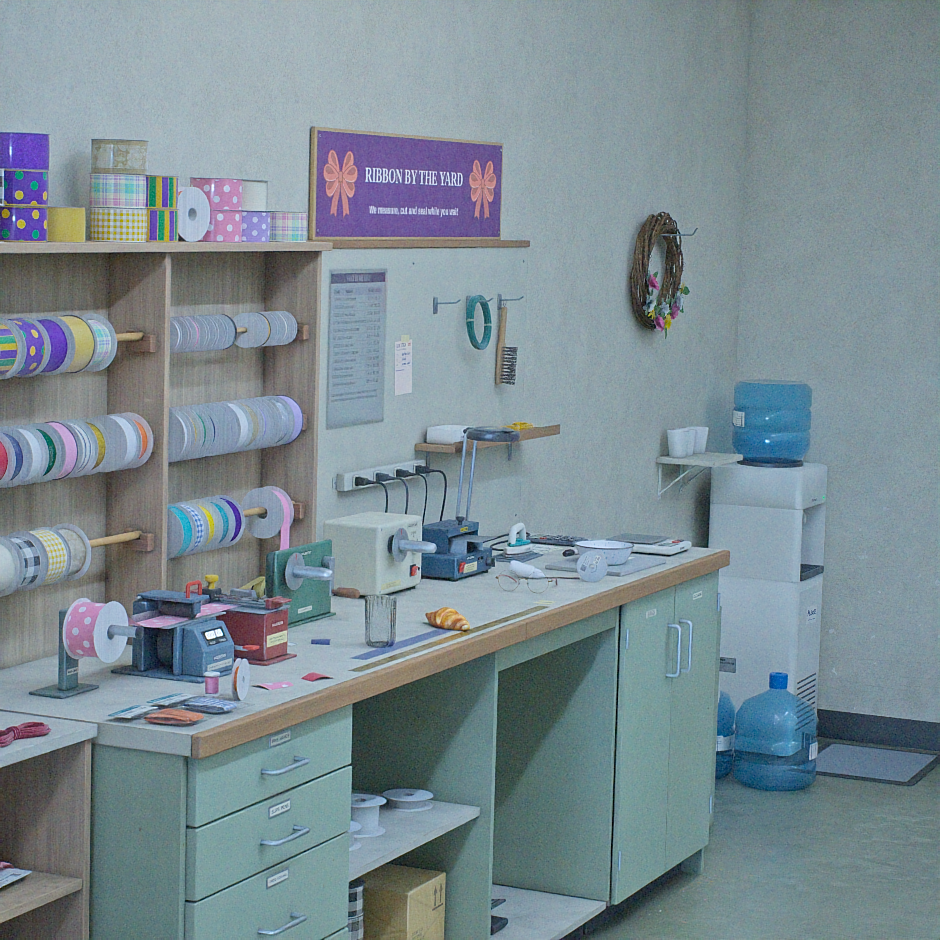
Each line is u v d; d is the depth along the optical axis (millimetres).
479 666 5372
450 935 5460
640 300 7602
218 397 5347
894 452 8345
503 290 6675
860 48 8274
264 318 5277
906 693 8401
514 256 6725
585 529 7385
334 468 5856
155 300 4881
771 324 8490
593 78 7188
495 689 5366
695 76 7970
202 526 5063
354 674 4735
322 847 4635
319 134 5668
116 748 4235
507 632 5303
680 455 7886
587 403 7327
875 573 8410
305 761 4473
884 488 8371
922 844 7122
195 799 4202
